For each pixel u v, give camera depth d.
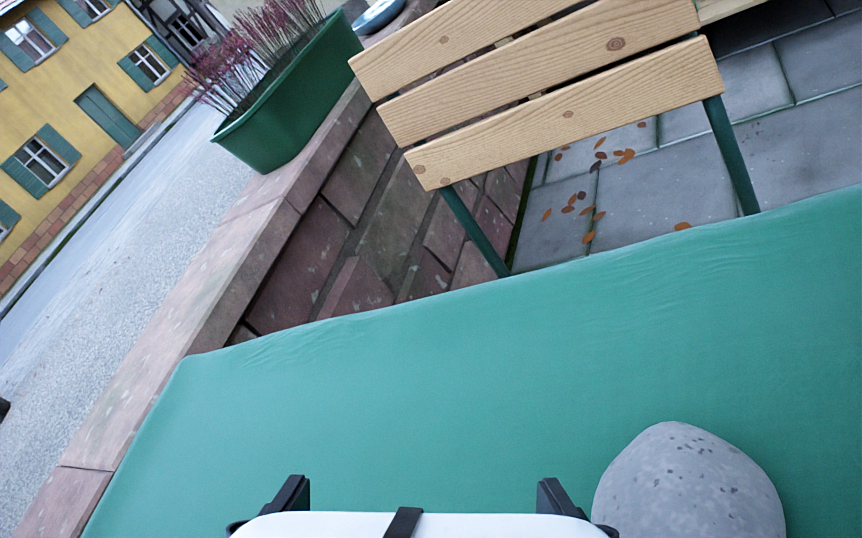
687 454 0.228
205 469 0.531
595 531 0.137
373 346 0.498
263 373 0.590
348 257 1.215
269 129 1.145
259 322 0.993
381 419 0.432
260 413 0.542
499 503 0.320
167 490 0.546
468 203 1.638
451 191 0.852
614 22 0.593
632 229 1.504
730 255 0.334
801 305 0.287
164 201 6.410
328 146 1.191
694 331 0.320
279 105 1.164
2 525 2.814
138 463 0.615
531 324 0.404
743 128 1.498
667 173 1.569
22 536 0.741
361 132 1.340
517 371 0.384
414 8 1.599
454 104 0.740
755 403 0.269
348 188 1.258
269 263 1.004
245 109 1.239
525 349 0.393
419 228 1.444
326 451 0.444
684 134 1.638
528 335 0.400
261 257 0.993
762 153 1.392
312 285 1.121
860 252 0.282
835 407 0.241
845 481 0.218
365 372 0.484
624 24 0.589
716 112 0.614
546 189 1.880
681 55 0.582
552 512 0.181
